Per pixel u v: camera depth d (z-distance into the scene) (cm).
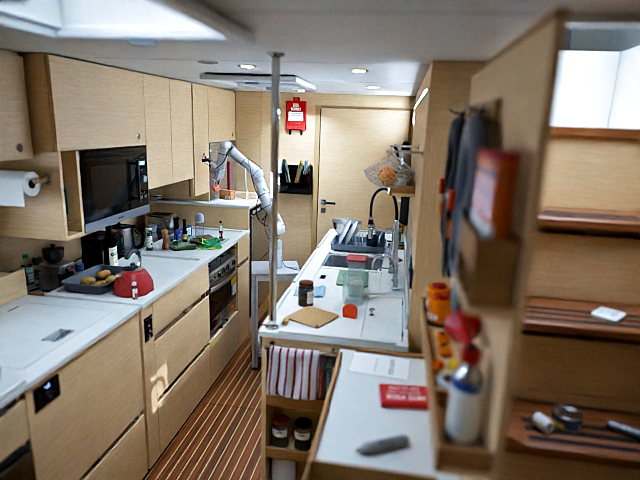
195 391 291.6
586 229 166.7
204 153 354.6
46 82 201.9
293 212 437.8
